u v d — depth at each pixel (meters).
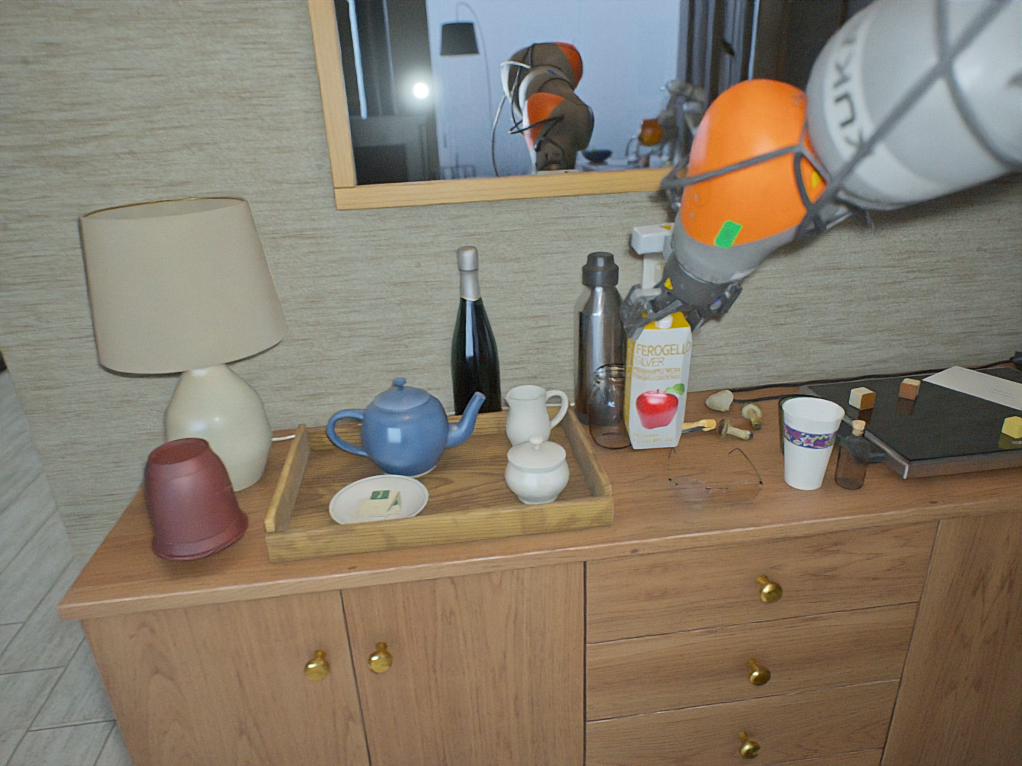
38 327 1.142
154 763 0.962
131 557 0.918
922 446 1.019
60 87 1.014
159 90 1.031
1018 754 1.196
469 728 1.011
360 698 0.963
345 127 1.057
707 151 0.602
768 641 1.017
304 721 0.966
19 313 1.130
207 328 0.898
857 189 0.472
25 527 2.448
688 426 1.164
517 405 1.082
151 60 1.015
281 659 0.919
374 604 0.903
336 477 1.078
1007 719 1.155
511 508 0.910
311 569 0.876
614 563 0.926
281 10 1.010
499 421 1.187
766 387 1.331
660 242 0.823
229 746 0.967
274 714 0.955
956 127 0.388
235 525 0.896
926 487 0.987
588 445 1.024
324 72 1.024
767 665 1.036
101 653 0.880
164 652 0.892
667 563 0.937
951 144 0.398
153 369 0.893
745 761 1.114
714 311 0.866
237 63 1.030
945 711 1.127
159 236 0.852
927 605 1.028
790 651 1.030
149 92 1.030
